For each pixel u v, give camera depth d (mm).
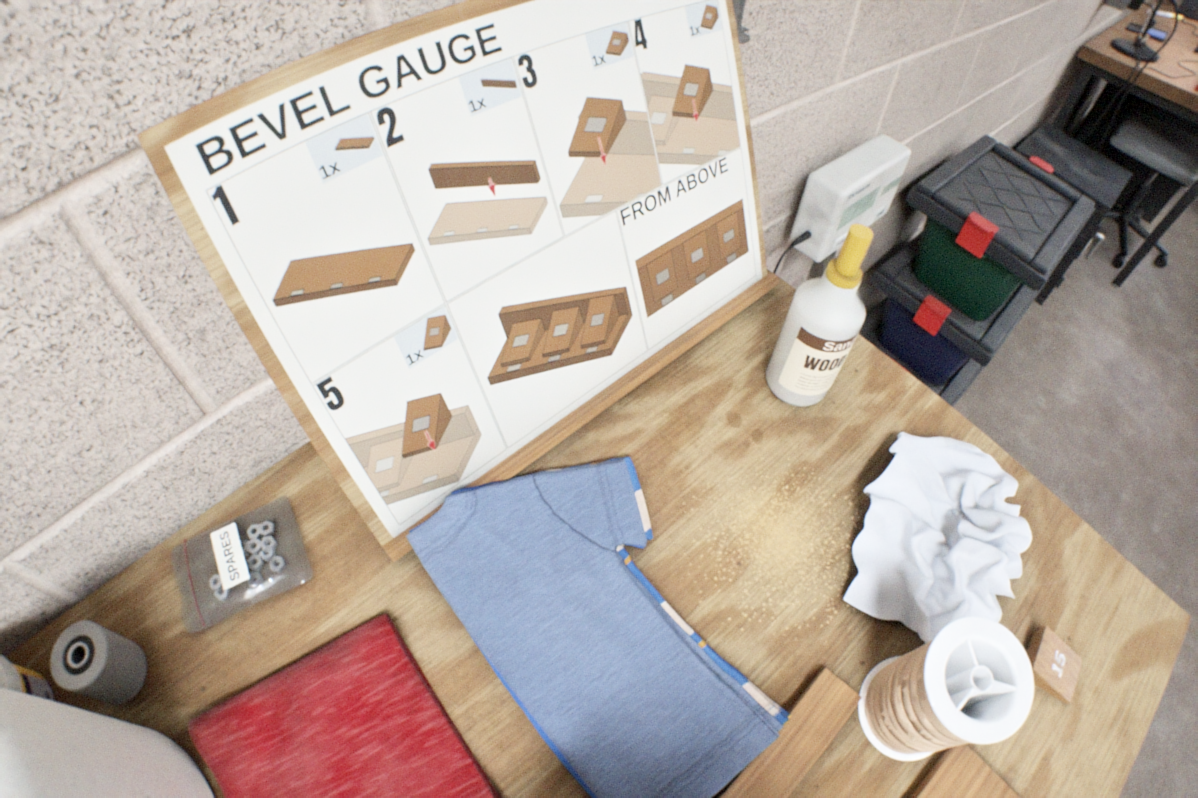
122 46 232
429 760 360
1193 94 1448
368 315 366
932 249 1189
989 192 1122
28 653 383
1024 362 1748
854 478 487
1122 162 2232
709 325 554
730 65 465
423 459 432
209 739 344
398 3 317
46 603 398
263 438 476
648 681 387
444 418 431
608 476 472
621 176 444
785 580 439
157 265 321
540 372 469
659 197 475
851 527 462
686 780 347
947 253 1163
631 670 391
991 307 1160
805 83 674
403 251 364
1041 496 476
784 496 478
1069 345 1800
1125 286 2000
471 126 358
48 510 356
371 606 424
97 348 322
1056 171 1602
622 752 362
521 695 381
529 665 391
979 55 1019
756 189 543
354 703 375
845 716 372
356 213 336
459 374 425
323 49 287
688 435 508
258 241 307
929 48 849
